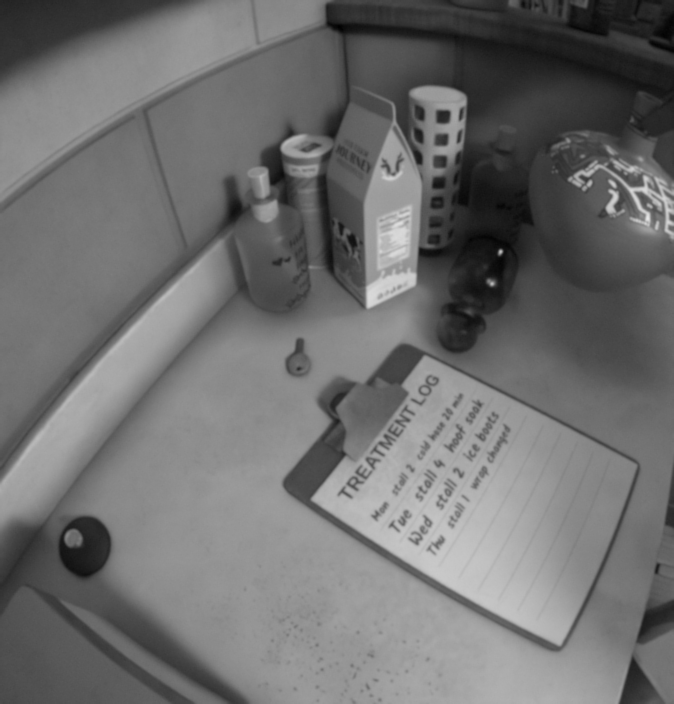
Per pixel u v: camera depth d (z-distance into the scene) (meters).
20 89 0.268
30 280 0.358
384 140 0.437
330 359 0.554
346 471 0.455
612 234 0.353
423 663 0.336
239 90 0.511
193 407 0.519
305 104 0.646
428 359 0.539
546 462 0.445
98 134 0.368
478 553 0.392
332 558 0.404
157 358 0.534
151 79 0.389
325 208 0.588
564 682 0.304
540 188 0.400
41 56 0.269
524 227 0.708
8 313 0.345
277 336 0.582
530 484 0.431
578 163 0.363
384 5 0.536
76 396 0.432
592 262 0.389
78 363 0.450
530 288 0.616
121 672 0.228
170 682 0.268
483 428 0.476
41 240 0.355
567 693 0.297
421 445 0.468
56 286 0.389
